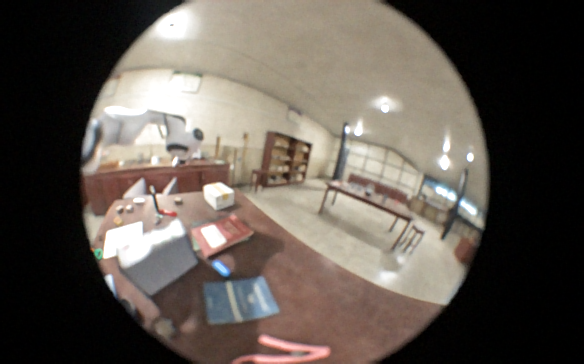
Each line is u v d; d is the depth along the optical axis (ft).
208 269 0.957
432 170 8.068
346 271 1.259
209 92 5.982
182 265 0.733
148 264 0.336
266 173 11.727
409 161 12.766
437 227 6.343
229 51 3.242
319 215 8.616
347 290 0.929
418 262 2.816
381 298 0.635
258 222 2.201
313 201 11.104
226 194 2.324
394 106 4.808
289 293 0.927
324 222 7.726
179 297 0.420
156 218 1.228
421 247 4.016
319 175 23.246
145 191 2.771
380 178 17.515
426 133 4.595
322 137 19.490
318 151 19.923
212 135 7.641
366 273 3.428
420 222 8.389
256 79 6.833
